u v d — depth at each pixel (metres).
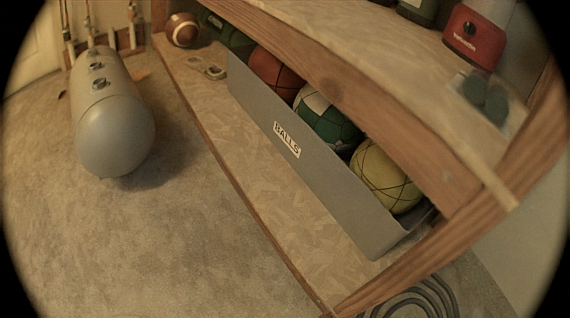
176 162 0.822
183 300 0.549
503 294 0.543
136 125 0.576
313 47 0.302
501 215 0.166
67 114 0.876
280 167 0.735
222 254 0.653
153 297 0.533
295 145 0.679
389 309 0.595
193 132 0.923
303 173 0.696
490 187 0.169
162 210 0.701
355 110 0.285
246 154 0.746
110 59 0.678
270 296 0.600
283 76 0.753
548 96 0.104
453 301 0.613
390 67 0.247
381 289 0.341
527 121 0.152
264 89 0.706
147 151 0.657
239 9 0.406
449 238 0.223
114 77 0.603
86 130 0.492
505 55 0.407
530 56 0.344
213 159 0.857
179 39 1.028
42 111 0.859
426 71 0.269
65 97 0.949
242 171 0.704
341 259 0.581
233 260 0.648
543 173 0.123
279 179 0.707
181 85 0.921
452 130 0.192
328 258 0.579
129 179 0.743
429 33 0.444
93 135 0.500
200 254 0.641
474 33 0.330
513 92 0.374
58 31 0.865
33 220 0.539
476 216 0.191
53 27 0.883
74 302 0.443
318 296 0.522
